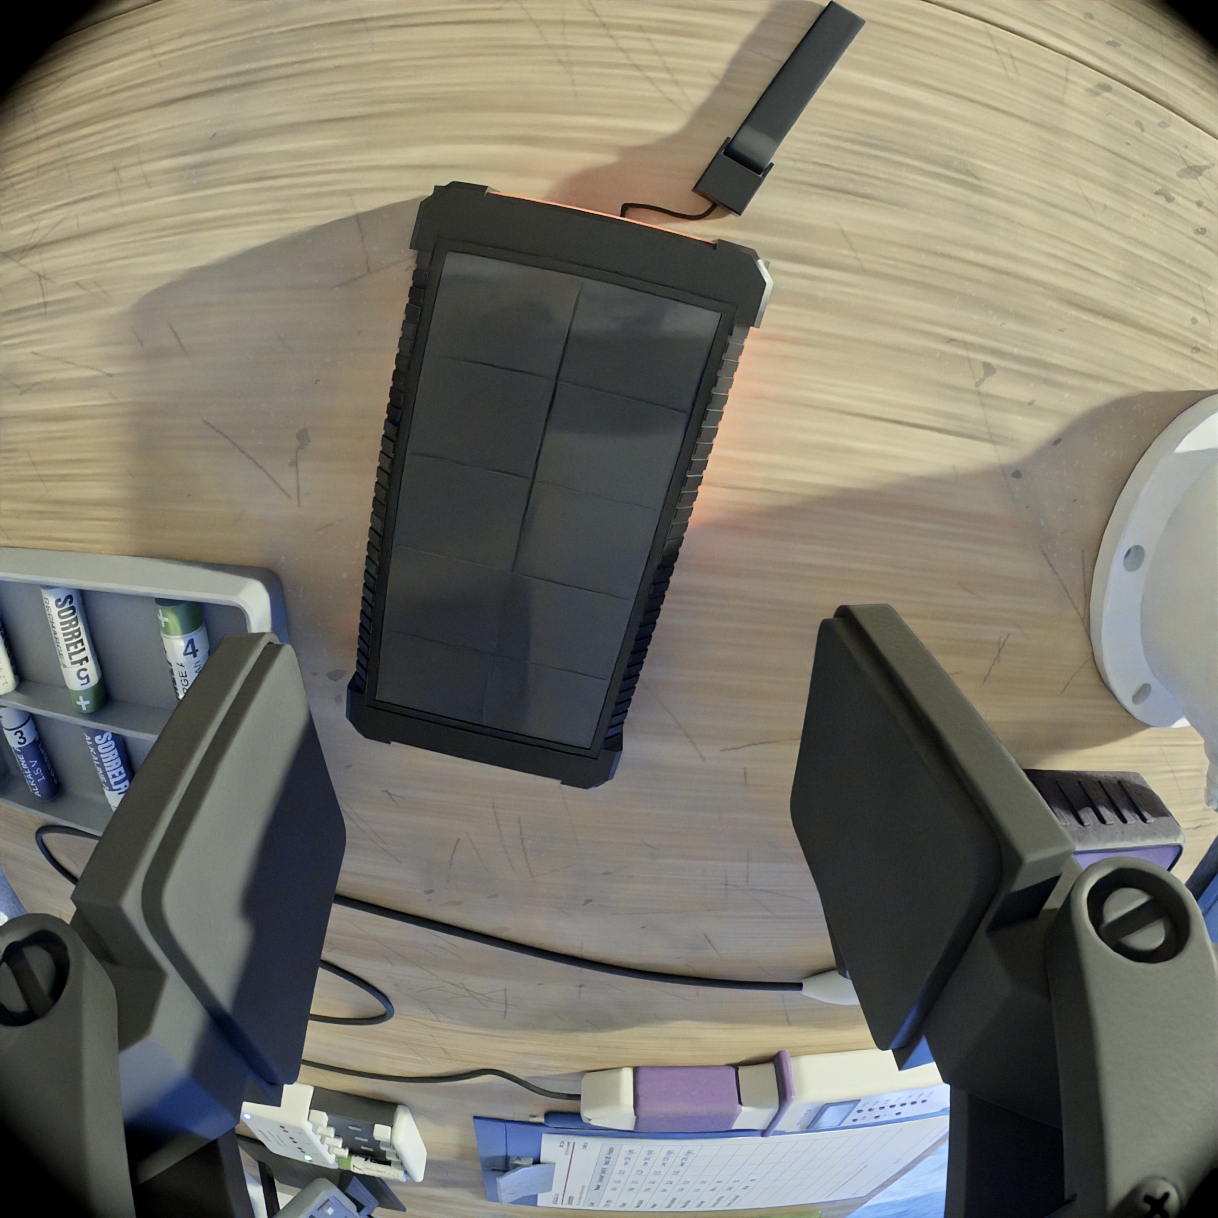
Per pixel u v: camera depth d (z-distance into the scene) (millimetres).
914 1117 377
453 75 132
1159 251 144
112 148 129
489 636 182
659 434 158
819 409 172
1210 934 1419
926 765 53
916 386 168
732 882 250
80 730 217
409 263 154
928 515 185
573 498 165
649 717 215
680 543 174
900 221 149
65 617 180
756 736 218
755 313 145
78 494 178
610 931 263
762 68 131
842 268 155
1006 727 219
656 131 140
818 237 152
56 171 129
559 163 144
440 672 187
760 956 273
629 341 148
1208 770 206
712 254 139
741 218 150
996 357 164
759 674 208
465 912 259
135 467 175
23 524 182
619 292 143
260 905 55
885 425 174
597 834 237
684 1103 297
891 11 121
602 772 202
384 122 136
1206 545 155
